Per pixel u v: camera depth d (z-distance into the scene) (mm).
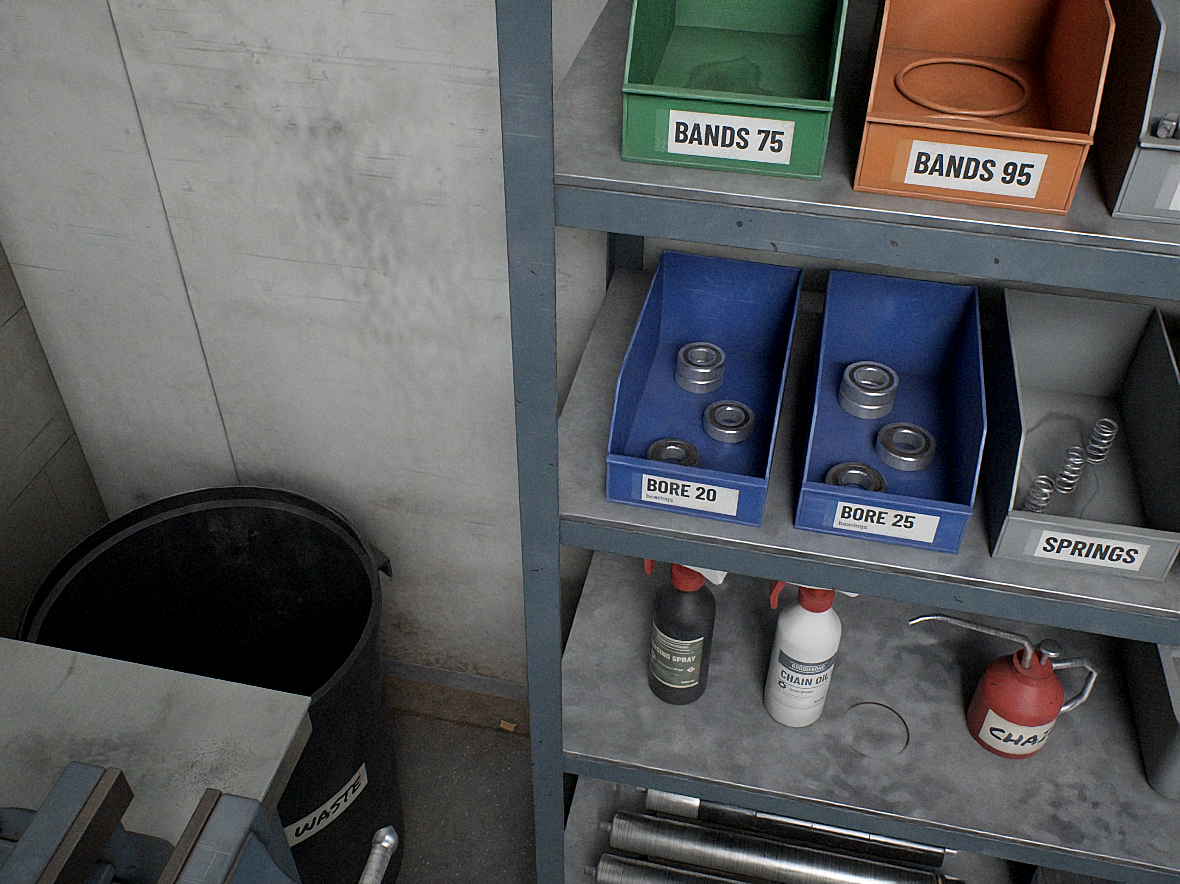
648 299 1016
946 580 921
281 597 1544
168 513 1422
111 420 1623
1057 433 1044
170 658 1540
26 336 1522
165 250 1394
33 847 546
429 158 1228
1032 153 695
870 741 1218
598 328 1169
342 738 1280
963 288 1037
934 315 1062
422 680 1876
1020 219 714
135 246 1400
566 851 1528
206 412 1569
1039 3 860
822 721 1237
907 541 935
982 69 877
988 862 1521
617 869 1441
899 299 1059
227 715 763
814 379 1003
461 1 1105
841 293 1068
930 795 1170
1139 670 1233
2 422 1500
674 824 1491
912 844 1475
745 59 888
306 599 1535
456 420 1476
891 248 736
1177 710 1096
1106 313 1027
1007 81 861
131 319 1483
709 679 1278
